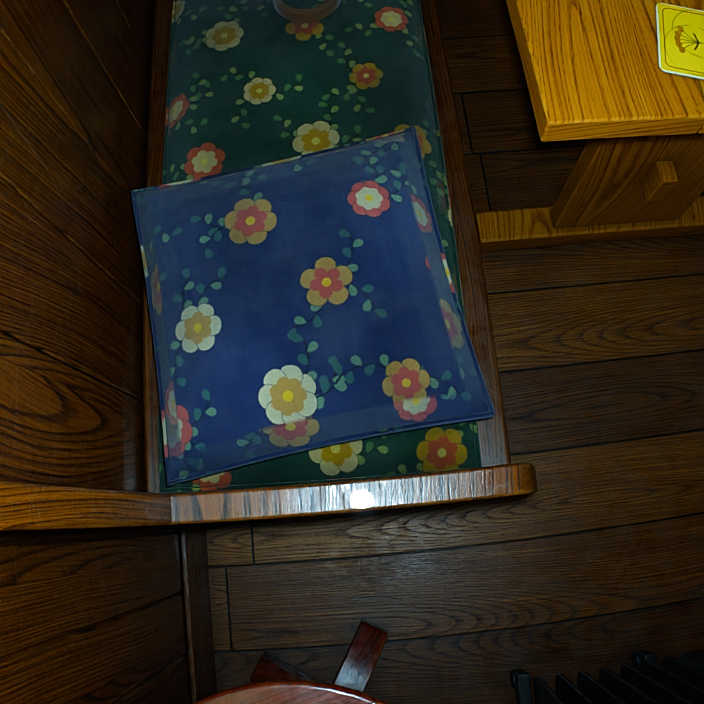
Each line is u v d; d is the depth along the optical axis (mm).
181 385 714
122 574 825
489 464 804
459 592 1172
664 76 601
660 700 868
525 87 1449
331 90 905
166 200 779
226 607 1187
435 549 1196
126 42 897
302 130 890
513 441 1241
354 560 1199
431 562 1190
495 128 1424
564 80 604
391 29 931
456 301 759
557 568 1171
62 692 614
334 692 580
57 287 638
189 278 732
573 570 1168
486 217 1302
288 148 884
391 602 1174
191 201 765
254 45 933
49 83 641
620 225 1282
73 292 676
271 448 721
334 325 696
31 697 555
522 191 1379
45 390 592
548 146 1405
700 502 1184
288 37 934
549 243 1320
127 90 894
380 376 697
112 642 759
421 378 703
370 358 696
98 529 770
